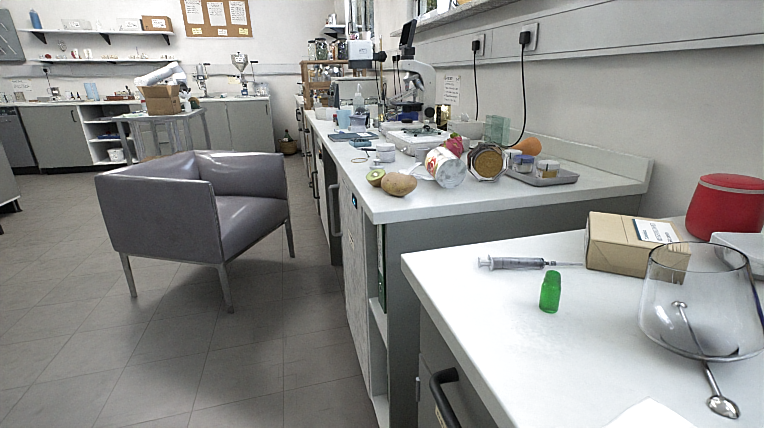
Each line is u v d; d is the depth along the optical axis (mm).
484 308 466
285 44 5739
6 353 1741
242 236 1994
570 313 454
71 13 5003
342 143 1608
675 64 895
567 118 1246
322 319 1912
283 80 5895
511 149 1159
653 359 381
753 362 376
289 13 5620
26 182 4608
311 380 1534
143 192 1837
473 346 402
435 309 474
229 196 2282
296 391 1483
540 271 549
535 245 631
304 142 4050
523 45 1319
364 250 1128
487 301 480
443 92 2181
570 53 1146
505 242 644
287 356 1667
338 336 1786
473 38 1698
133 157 5350
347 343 1738
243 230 2007
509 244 636
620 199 958
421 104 1696
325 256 2575
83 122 4831
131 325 1907
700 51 841
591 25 1061
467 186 964
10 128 4709
